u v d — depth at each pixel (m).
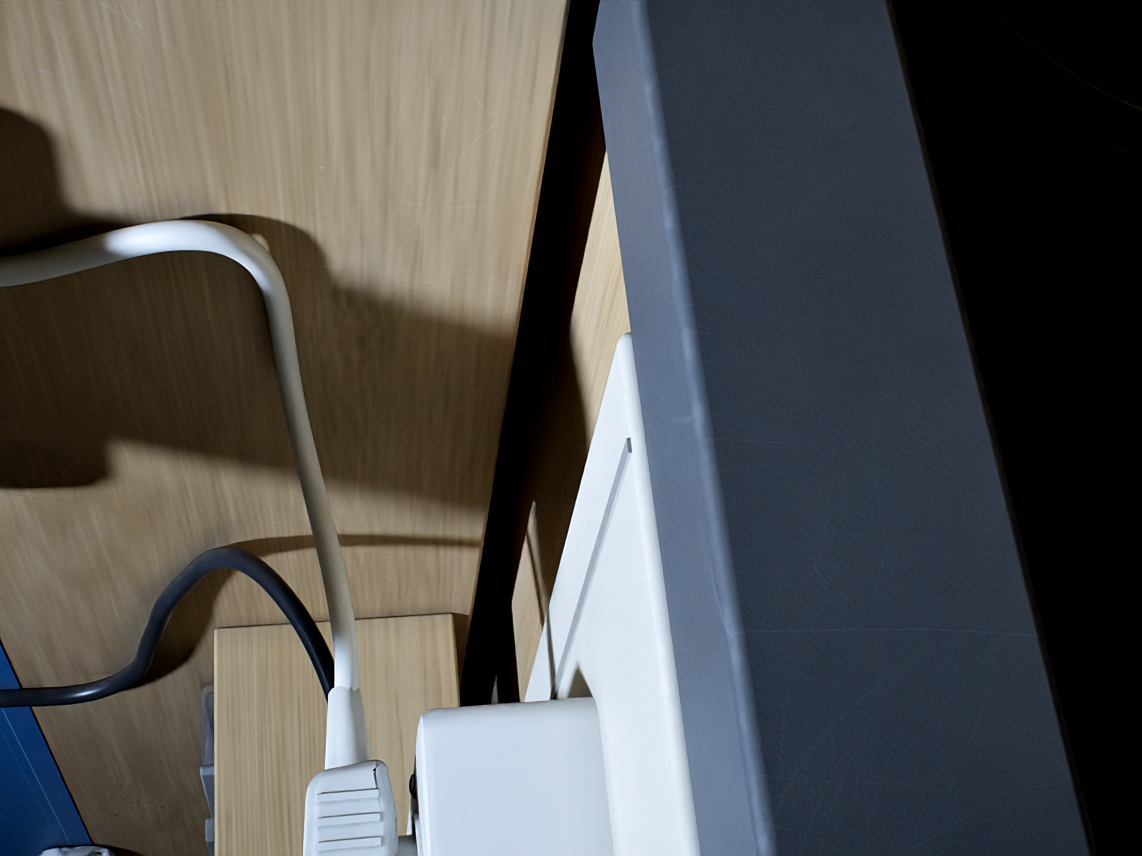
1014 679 0.242
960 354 0.267
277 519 0.494
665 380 0.275
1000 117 0.406
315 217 0.367
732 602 0.241
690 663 0.264
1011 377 0.541
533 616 0.533
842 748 0.233
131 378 0.415
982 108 0.413
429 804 0.331
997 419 0.566
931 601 0.246
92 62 0.315
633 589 0.301
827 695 0.236
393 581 0.545
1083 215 0.425
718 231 0.271
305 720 0.548
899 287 0.271
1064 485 0.435
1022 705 0.240
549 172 0.463
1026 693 0.241
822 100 0.287
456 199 0.368
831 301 0.268
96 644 0.558
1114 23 0.374
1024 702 0.240
